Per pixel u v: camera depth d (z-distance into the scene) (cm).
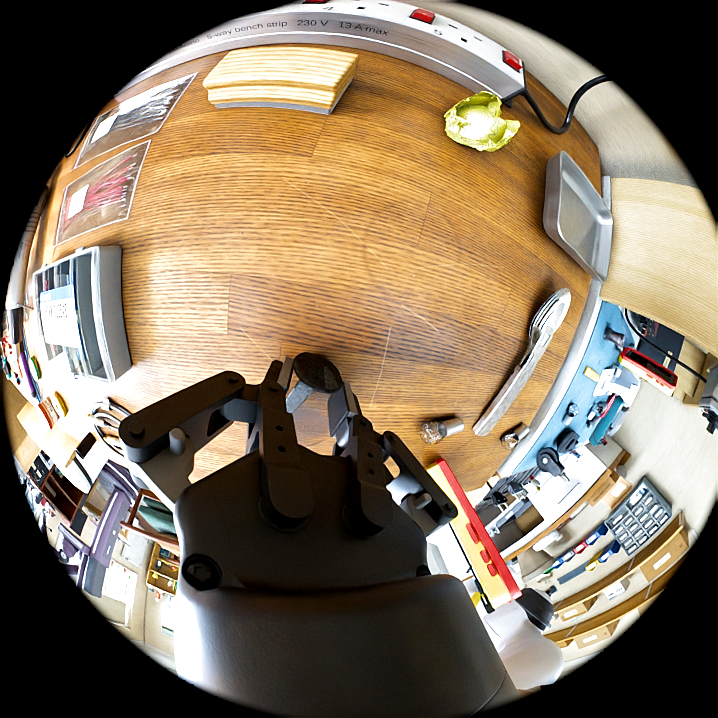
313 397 15.9
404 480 9.4
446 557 47.9
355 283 13.0
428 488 8.7
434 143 9.4
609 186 11.4
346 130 8.3
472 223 12.5
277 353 13.8
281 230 10.6
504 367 19.1
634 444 56.0
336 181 9.9
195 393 5.9
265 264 11.2
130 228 6.8
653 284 9.7
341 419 11.7
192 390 5.9
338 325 14.0
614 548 34.3
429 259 13.2
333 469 7.2
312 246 11.5
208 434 6.8
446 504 8.0
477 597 28.3
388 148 9.3
